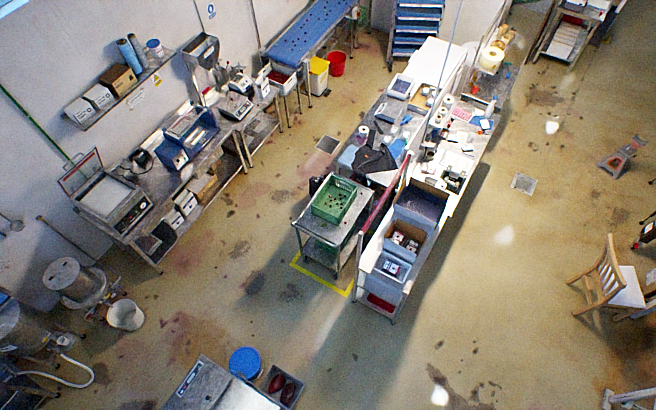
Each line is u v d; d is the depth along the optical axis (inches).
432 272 172.75
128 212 140.95
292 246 179.85
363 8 242.85
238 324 162.36
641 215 185.80
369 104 223.92
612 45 246.93
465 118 170.65
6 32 107.42
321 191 147.56
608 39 249.82
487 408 145.76
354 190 145.87
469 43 206.59
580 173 198.29
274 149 208.35
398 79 183.49
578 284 169.23
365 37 253.67
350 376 151.85
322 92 227.73
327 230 145.25
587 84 229.90
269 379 151.54
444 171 157.76
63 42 121.39
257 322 162.68
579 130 212.44
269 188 195.96
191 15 159.77
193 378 116.88
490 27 162.83
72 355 156.97
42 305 157.93
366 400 147.58
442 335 159.18
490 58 163.33
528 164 201.48
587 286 157.19
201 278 172.62
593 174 197.89
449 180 155.54
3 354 151.90
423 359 154.65
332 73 233.60
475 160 160.57
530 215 186.51
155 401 148.26
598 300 149.58
